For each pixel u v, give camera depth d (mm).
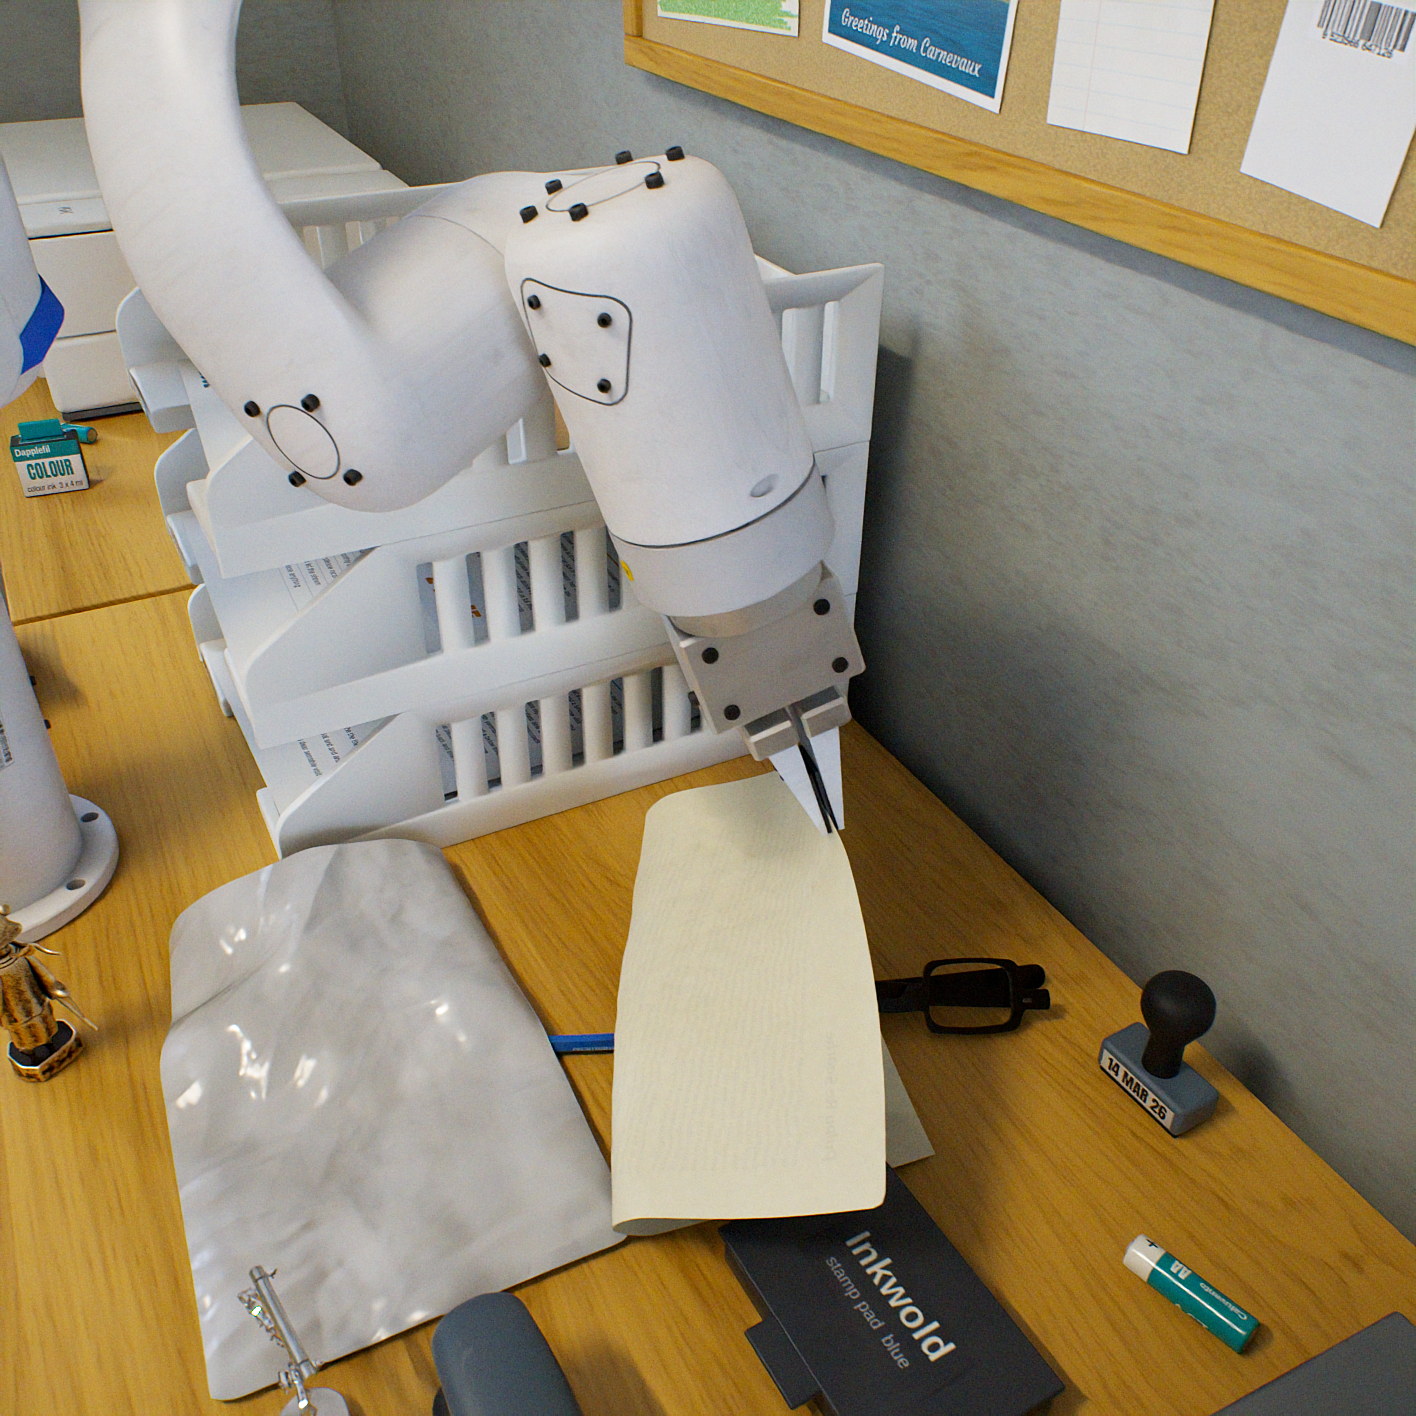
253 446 548
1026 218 598
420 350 398
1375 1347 460
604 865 698
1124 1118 567
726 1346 481
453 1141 543
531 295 390
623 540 442
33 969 560
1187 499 555
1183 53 483
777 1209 470
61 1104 567
